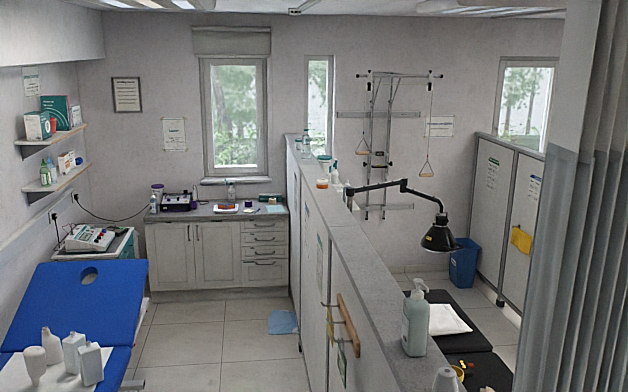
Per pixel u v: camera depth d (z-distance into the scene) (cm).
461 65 479.9
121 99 451.0
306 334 344.0
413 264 530.9
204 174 487.8
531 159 403.9
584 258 91.2
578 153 84.4
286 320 431.8
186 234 442.9
